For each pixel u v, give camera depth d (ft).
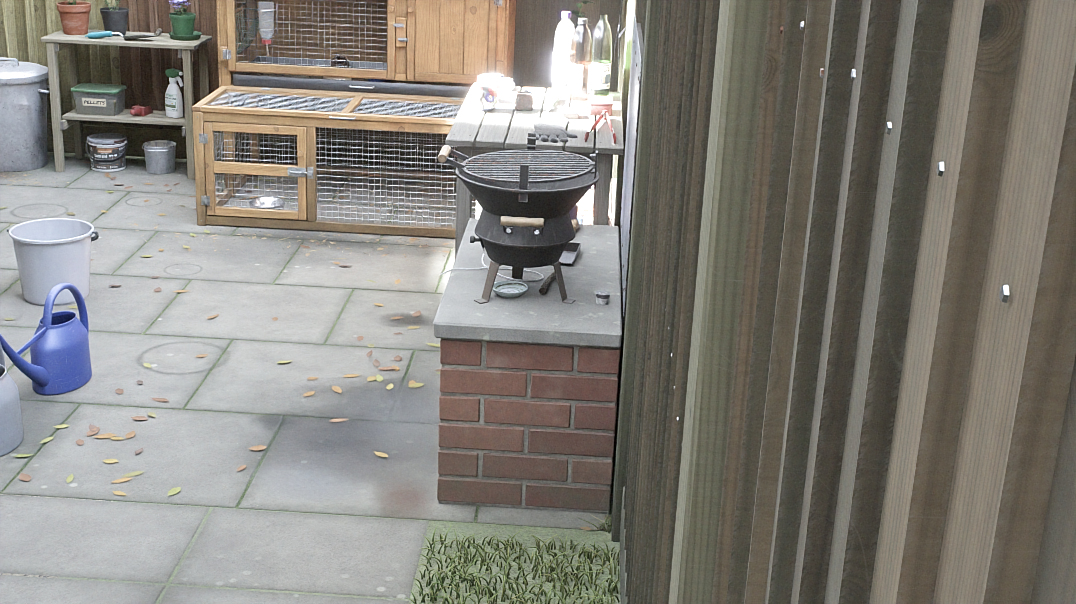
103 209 19.329
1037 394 1.297
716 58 4.044
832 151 2.505
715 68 4.058
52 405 13.106
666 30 8.453
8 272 16.649
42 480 11.677
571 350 11.058
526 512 11.509
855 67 2.400
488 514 11.448
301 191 18.575
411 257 17.873
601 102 15.075
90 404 13.188
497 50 19.291
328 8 20.812
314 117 18.224
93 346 14.544
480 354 11.111
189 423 12.862
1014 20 1.493
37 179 20.668
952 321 1.608
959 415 1.646
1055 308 1.269
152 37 20.894
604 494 11.464
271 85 19.622
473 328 10.980
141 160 22.003
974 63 1.517
